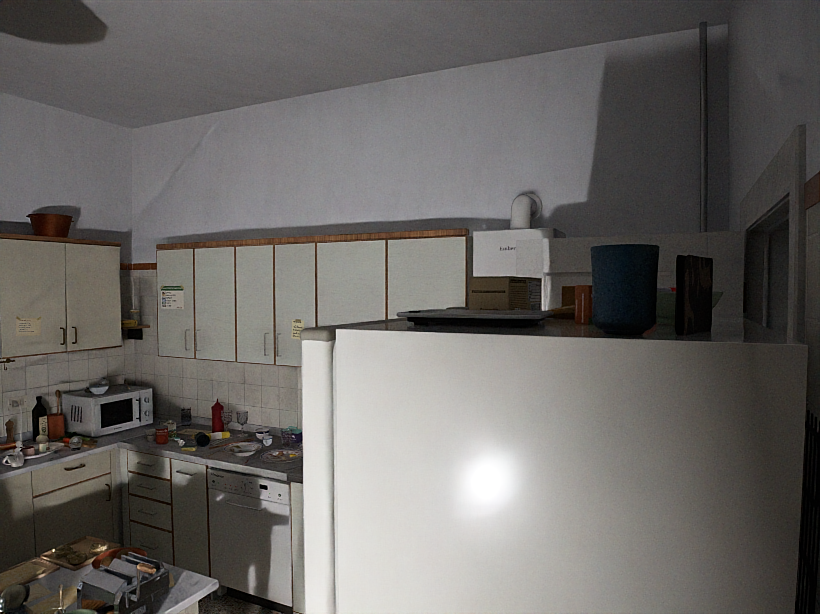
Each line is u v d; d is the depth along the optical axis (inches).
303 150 141.01
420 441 28.15
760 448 21.75
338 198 136.99
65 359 150.31
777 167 48.16
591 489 24.63
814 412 36.76
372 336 29.15
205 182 155.57
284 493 117.27
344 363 29.93
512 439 26.11
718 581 22.51
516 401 25.98
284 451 129.48
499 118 119.15
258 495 120.34
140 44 109.29
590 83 110.91
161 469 133.25
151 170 164.78
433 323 34.65
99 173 158.53
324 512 30.83
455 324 33.67
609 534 24.35
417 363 28.09
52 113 145.43
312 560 31.27
